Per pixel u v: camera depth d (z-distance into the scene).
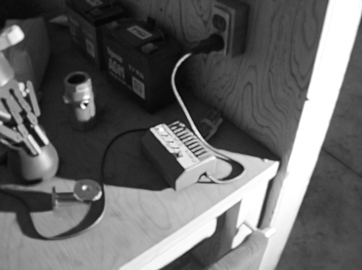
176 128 0.788
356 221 1.754
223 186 0.749
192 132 0.857
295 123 0.729
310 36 0.617
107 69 0.961
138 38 0.841
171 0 0.865
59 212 0.697
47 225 0.675
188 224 0.686
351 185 1.916
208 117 0.855
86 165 0.783
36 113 0.641
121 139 0.839
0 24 1.321
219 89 0.869
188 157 0.731
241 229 0.900
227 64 0.812
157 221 0.689
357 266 1.579
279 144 0.789
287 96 0.716
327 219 1.766
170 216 0.697
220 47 0.719
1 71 0.553
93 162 0.789
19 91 0.604
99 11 0.936
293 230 1.726
